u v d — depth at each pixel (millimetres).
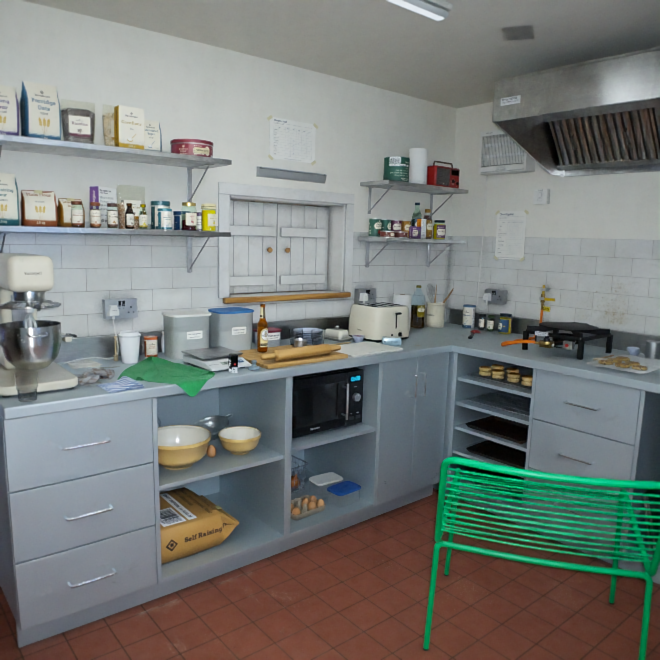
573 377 2682
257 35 2587
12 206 2169
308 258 3435
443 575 2552
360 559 2670
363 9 2261
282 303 3196
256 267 3215
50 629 2063
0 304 1968
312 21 2403
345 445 3125
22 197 2218
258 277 3216
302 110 3112
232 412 2907
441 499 1831
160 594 2334
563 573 2579
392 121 3538
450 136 3891
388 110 3506
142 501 2168
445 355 3198
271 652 2036
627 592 2434
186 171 2743
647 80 2291
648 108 2739
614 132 2922
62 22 2312
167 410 2830
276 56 2884
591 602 2363
